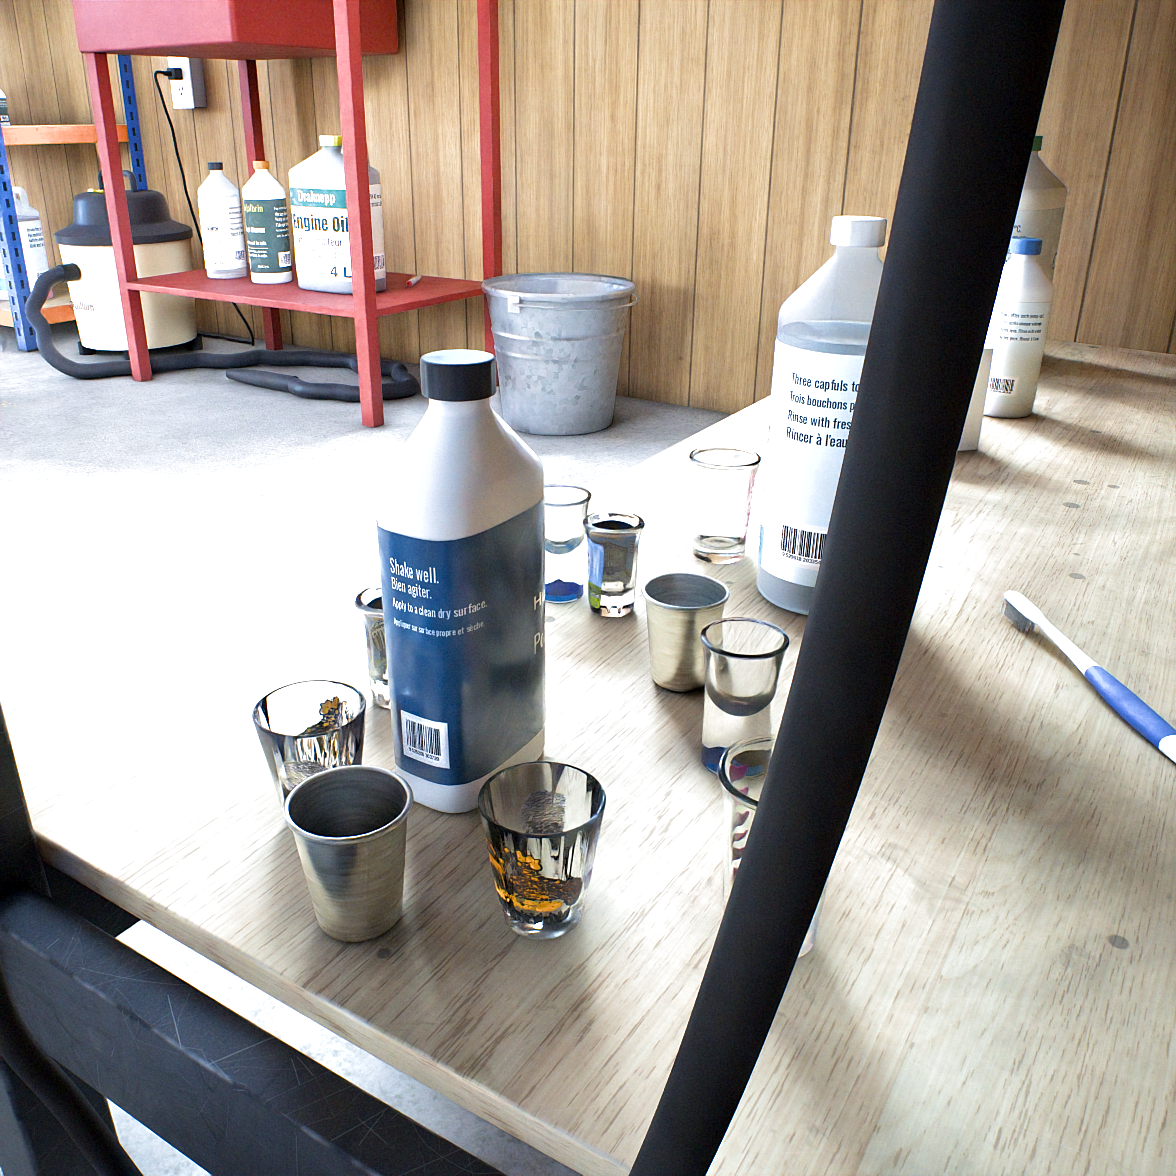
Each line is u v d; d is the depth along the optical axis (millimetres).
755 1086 341
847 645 70
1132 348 1658
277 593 1273
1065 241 1656
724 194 1926
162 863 439
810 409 614
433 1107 613
